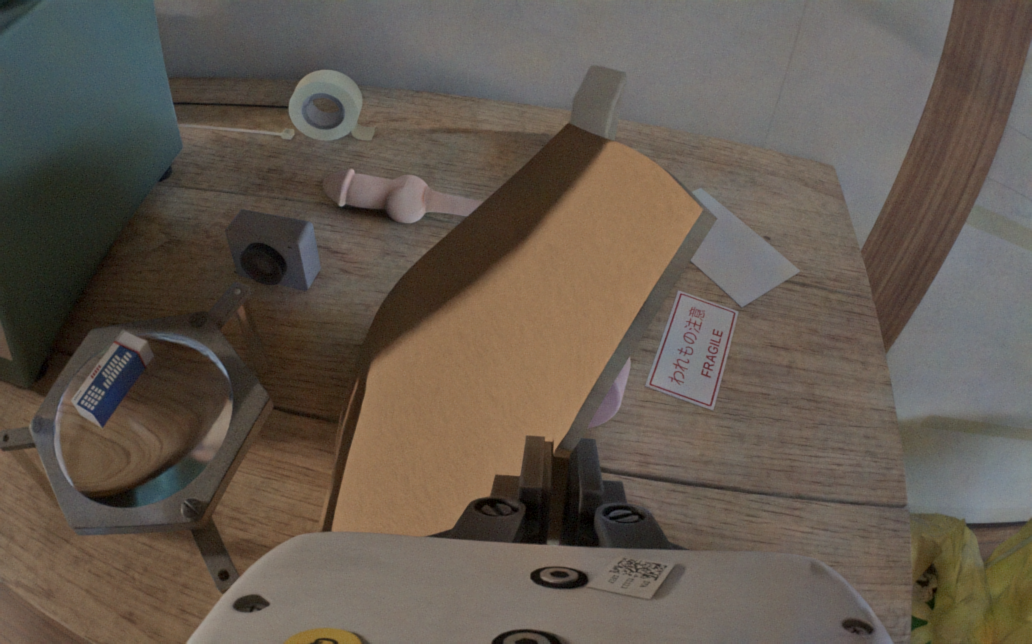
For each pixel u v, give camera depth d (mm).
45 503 299
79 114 336
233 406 271
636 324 153
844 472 346
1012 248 598
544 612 82
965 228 603
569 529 146
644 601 85
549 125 544
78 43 310
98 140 365
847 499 335
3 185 275
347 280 419
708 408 370
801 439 360
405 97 563
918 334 738
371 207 450
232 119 535
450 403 247
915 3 410
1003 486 969
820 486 340
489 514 136
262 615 78
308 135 512
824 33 464
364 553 100
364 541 106
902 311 670
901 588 296
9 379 328
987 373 760
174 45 574
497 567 97
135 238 436
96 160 368
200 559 295
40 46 271
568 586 89
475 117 546
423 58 559
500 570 96
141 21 373
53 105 305
